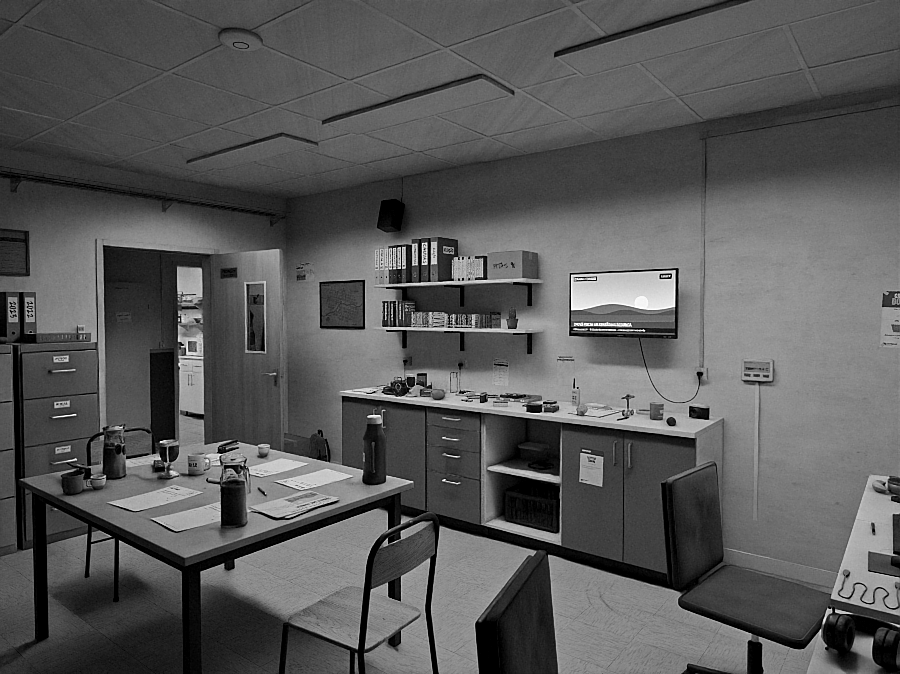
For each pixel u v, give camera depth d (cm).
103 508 240.8
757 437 358.8
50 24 248.7
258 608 315.0
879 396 323.0
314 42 265.3
